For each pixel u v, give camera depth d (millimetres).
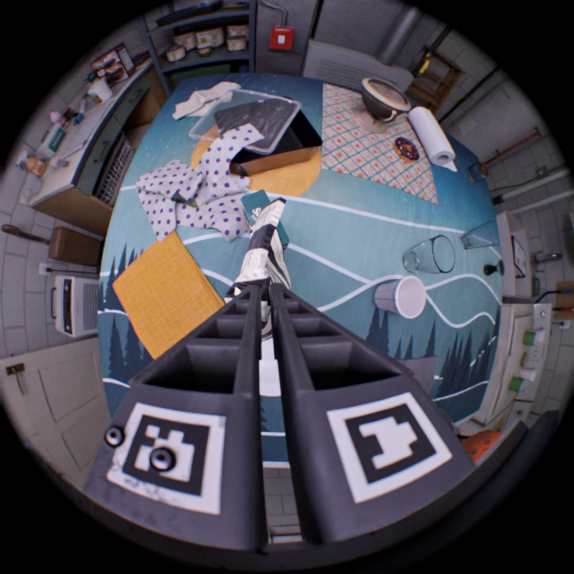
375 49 350
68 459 309
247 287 87
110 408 382
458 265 506
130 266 399
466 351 500
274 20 264
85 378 818
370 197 481
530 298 666
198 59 546
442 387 484
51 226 607
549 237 465
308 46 385
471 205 535
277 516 670
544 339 447
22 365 269
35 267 507
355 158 480
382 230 479
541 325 494
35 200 353
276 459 426
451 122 1001
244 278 92
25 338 386
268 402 434
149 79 548
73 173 395
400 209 489
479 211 541
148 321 402
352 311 462
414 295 398
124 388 395
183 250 418
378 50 350
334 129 480
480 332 512
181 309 412
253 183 453
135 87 489
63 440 369
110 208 747
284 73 603
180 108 425
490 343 521
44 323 583
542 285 578
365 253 471
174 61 509
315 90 491
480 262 524
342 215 470
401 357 471
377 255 474
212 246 438
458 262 507
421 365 465
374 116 443
